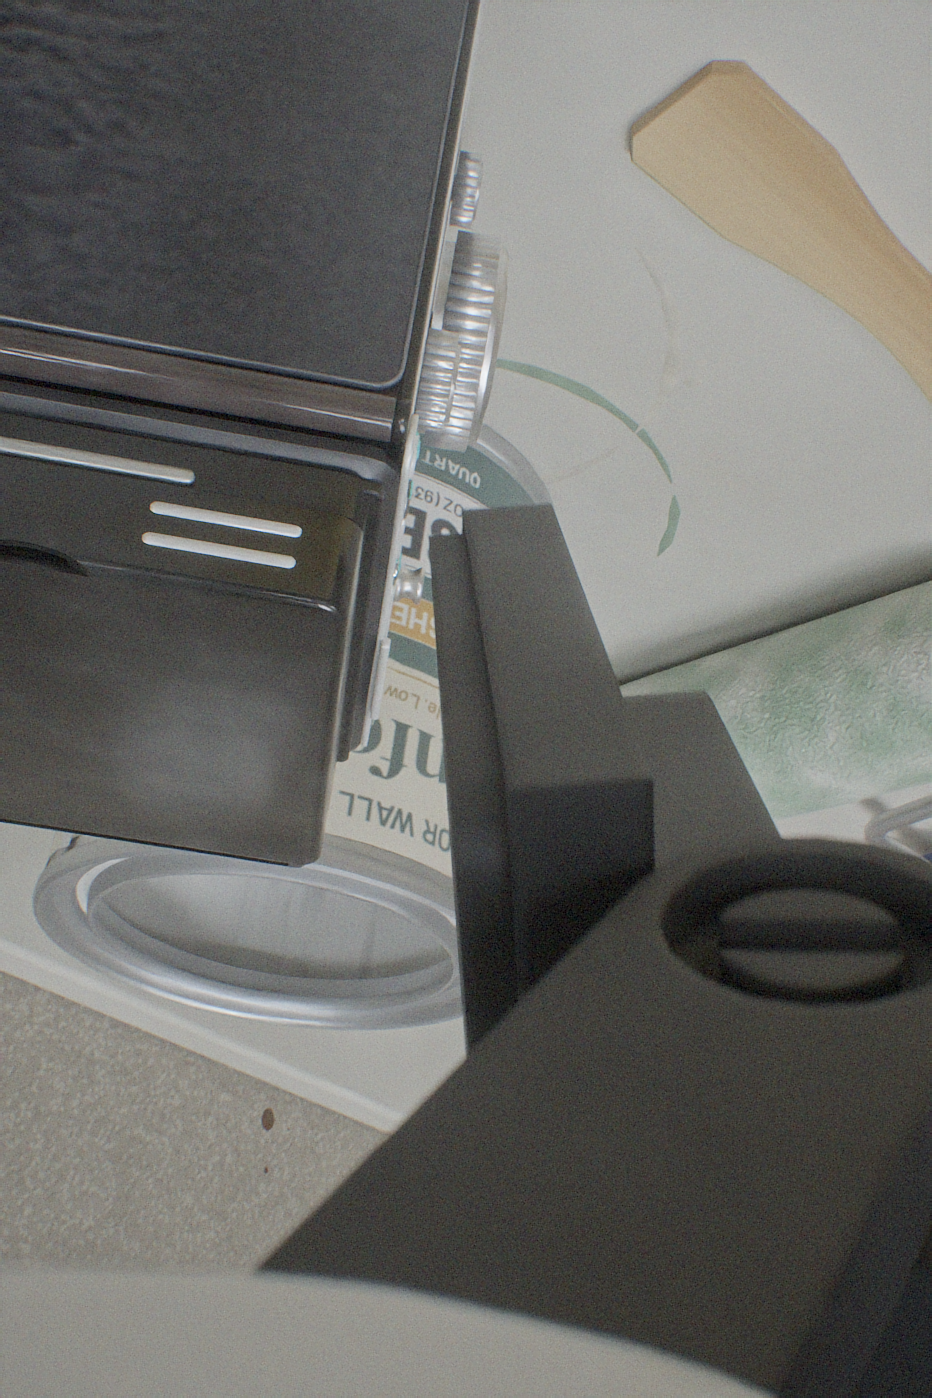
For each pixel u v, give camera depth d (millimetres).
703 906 53
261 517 177
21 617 182
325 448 183
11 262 185
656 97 288
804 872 54
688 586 424
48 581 174
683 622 440
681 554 411
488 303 236
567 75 286
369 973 401
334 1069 534
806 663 404
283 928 409
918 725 386
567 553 78
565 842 55
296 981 392
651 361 349
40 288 184
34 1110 457
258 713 196
